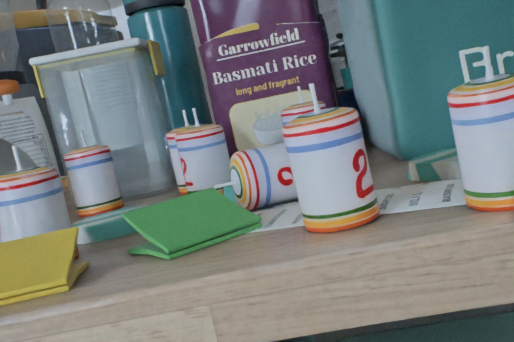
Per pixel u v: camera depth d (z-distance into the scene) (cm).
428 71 54.5
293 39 66.2
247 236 39.0
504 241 30.7
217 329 32.2
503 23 54.5
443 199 37.2
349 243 32.6
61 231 39.2
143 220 40.0
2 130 84.7
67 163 61.8
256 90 67.2
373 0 53.9
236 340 32.2
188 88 82.2
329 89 67.0
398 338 74.2
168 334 32.4
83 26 163.1
